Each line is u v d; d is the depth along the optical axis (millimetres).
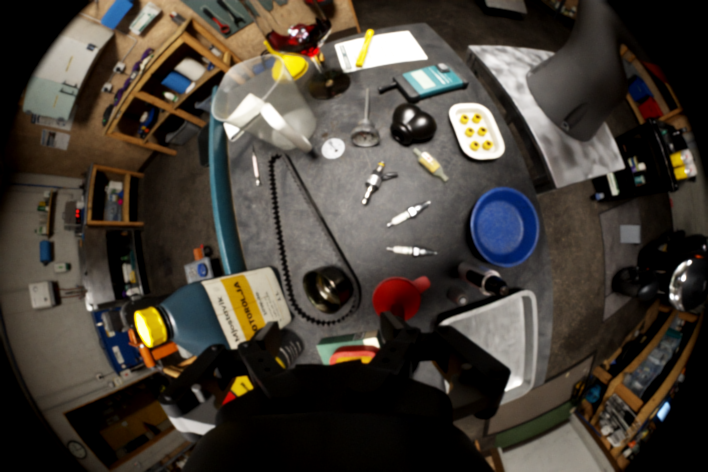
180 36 460
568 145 244
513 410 916
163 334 130
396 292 267
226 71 954
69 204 814
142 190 1865
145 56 475
